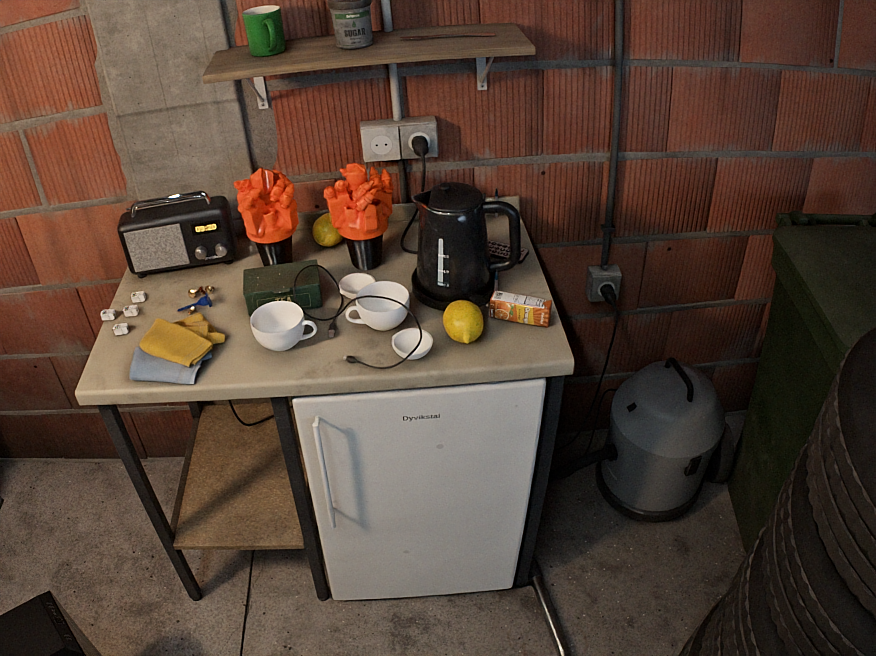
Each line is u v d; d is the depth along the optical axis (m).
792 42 1.348
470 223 1.326
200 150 1.668
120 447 1.526
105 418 1.472
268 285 1.474
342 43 1.375
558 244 1.776
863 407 0.786
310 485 1.518
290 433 1.456
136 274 1.673
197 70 1.545
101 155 1.714
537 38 1.452
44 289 1.982
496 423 1.365
